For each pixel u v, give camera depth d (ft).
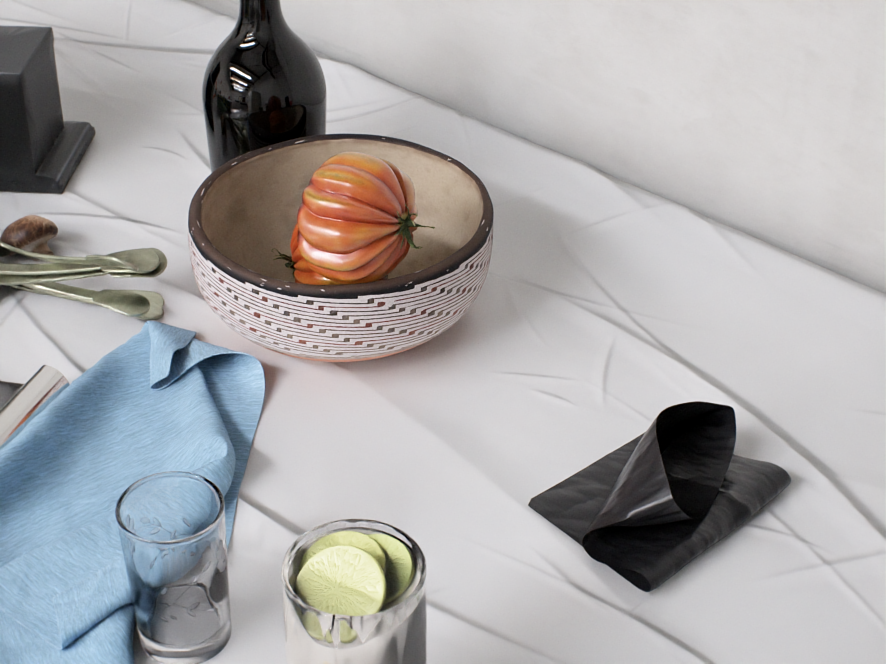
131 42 5.115
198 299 3.911
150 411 3.533
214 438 3.355
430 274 3.476
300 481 3.362
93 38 5.149
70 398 3.440
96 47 5.084
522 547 3.203
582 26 4.254
